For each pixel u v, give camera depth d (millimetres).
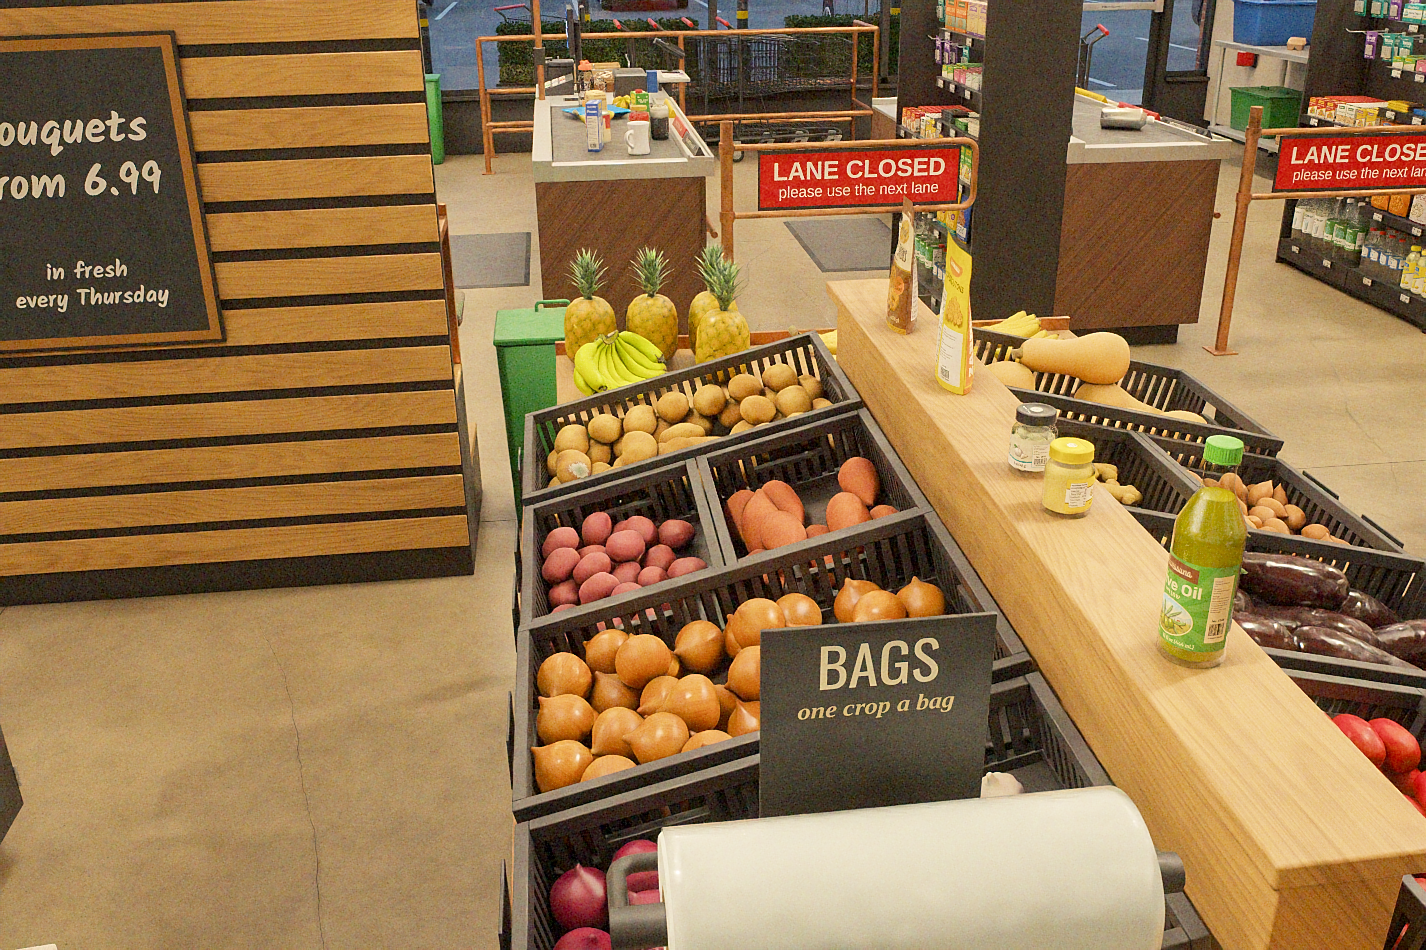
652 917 693
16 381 3240
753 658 1563
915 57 6054
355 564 3575
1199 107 10664
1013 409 1847
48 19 2911
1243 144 10086
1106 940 680
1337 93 6380
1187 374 2597
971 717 761
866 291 2429
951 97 6152
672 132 5431
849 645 730
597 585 1880
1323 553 1852
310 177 3129
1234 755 1086
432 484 3497
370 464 3451
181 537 3468
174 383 3294
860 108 10322
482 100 9095
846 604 1719
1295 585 1741
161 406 3315
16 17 2901
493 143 9912
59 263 3124
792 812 774
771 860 676
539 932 1290
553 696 1637
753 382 2431
